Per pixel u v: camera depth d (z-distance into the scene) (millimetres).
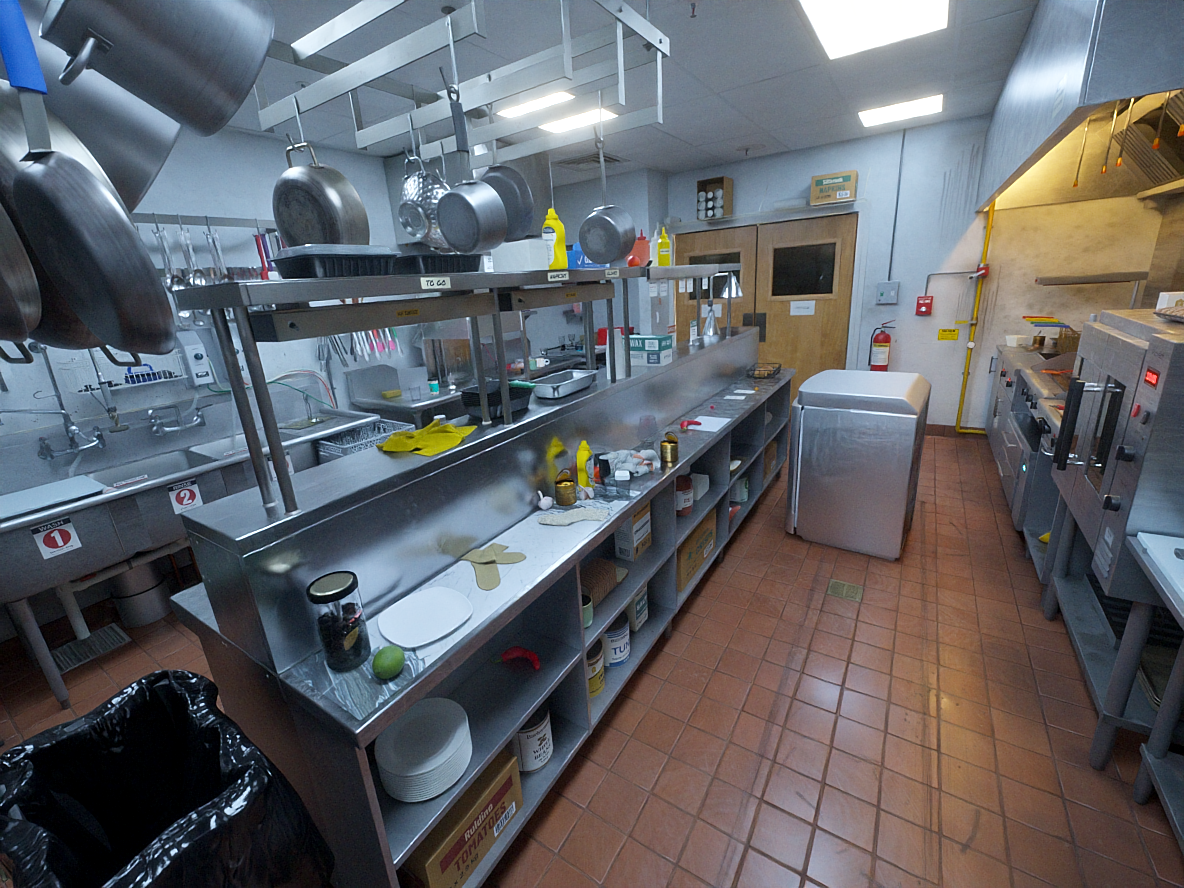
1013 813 1569
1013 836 1507
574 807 1685
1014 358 3748
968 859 1459
